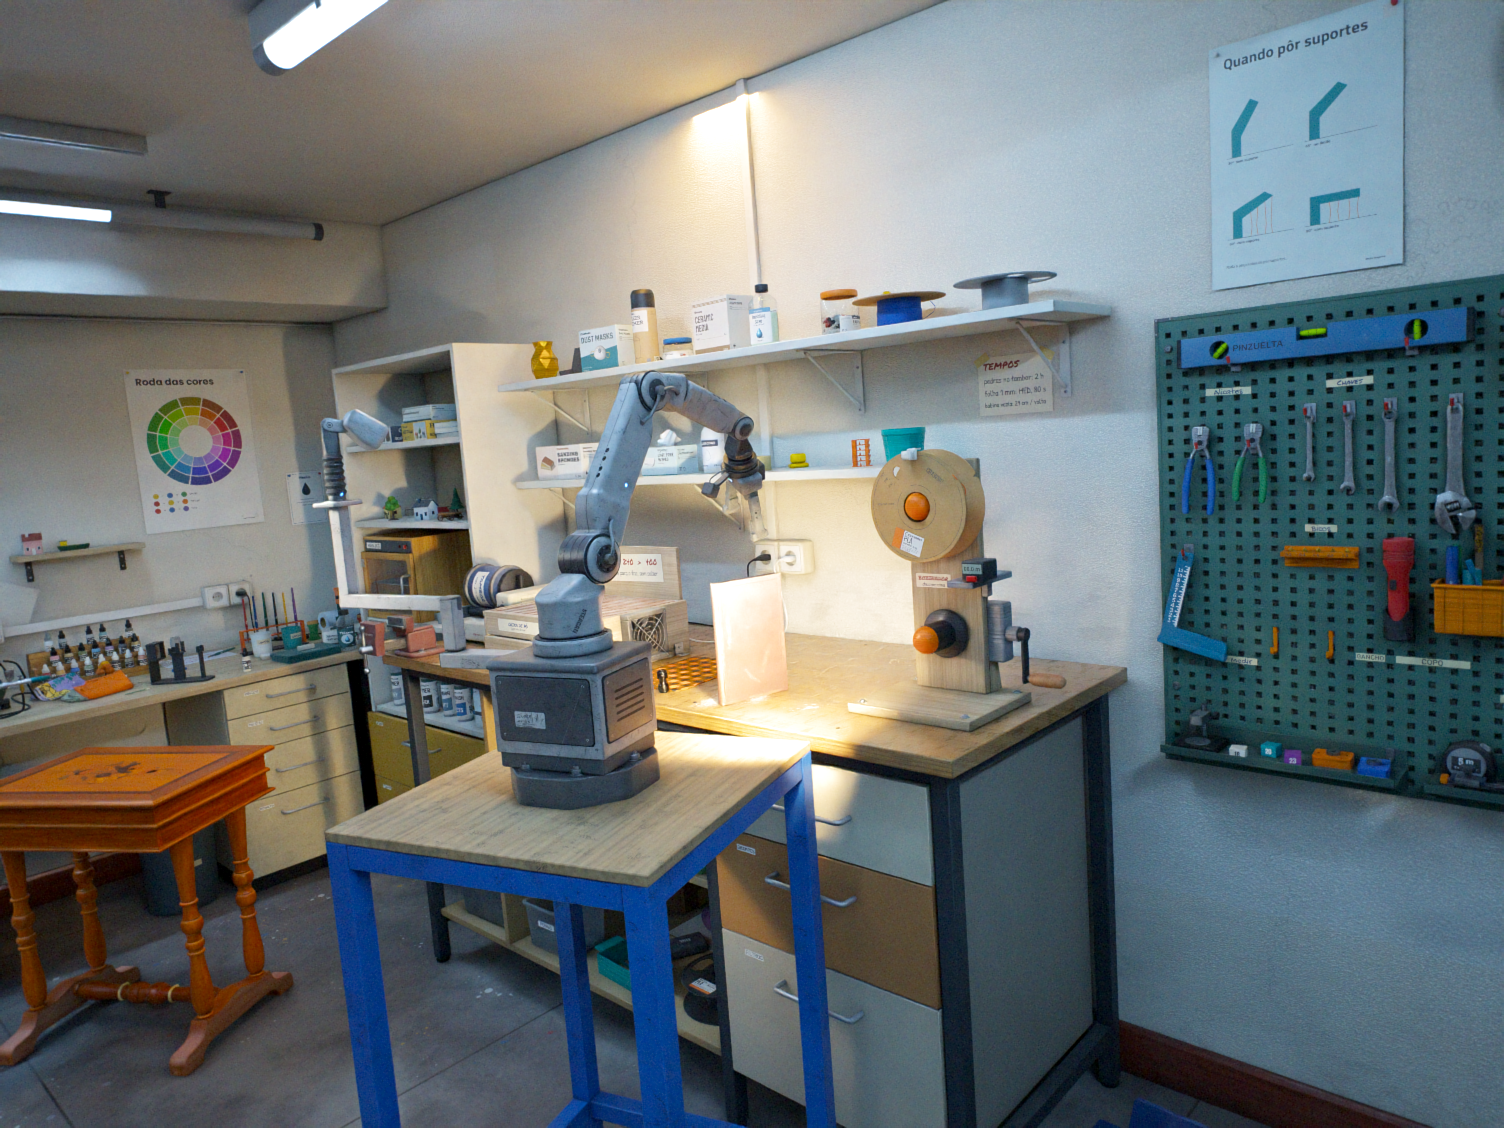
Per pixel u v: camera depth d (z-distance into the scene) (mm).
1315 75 1707
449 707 3389
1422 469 1665
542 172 3125
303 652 3515
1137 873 2120
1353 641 1768
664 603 2477
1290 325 1767
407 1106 2252
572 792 1485
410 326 3765
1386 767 1701
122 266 3197
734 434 1853
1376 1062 1856
